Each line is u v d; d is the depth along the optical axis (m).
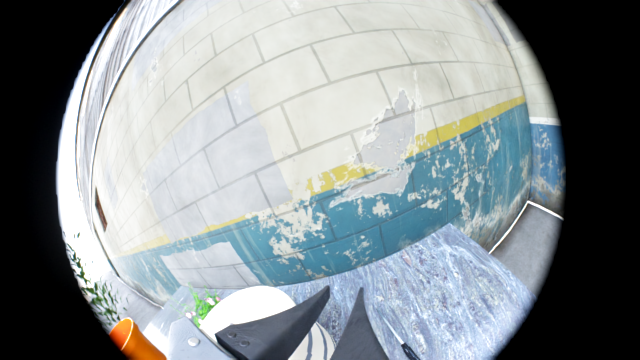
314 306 0.086
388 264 0.510
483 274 0.206
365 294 0.427
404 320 0.264
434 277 0.338
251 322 0.059
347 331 0.052
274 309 0.263
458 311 0.177
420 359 0.118
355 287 0.476
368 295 0.417
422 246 0.495
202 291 0.664
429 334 0.177
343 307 0.408
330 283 0.545
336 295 0.473
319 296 0.097
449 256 0.368
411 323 0.242
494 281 0.152
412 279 0.386
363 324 0.056
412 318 0.255
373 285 0.449
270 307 0.272
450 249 0.390
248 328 0.052
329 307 0.428
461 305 0.186
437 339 0.147
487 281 0.175
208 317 0.244
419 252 0.477
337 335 0.306
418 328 0.214
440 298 0.257
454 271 0.303
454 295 0.231
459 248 0.363
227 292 0.637
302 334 0.065
